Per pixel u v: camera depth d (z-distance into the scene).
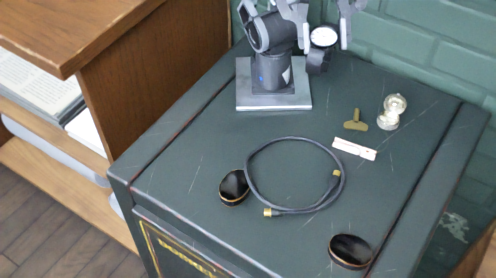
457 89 0.906
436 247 1.276
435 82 0.924
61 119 1.163
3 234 1.574
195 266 0.833
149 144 0.841
